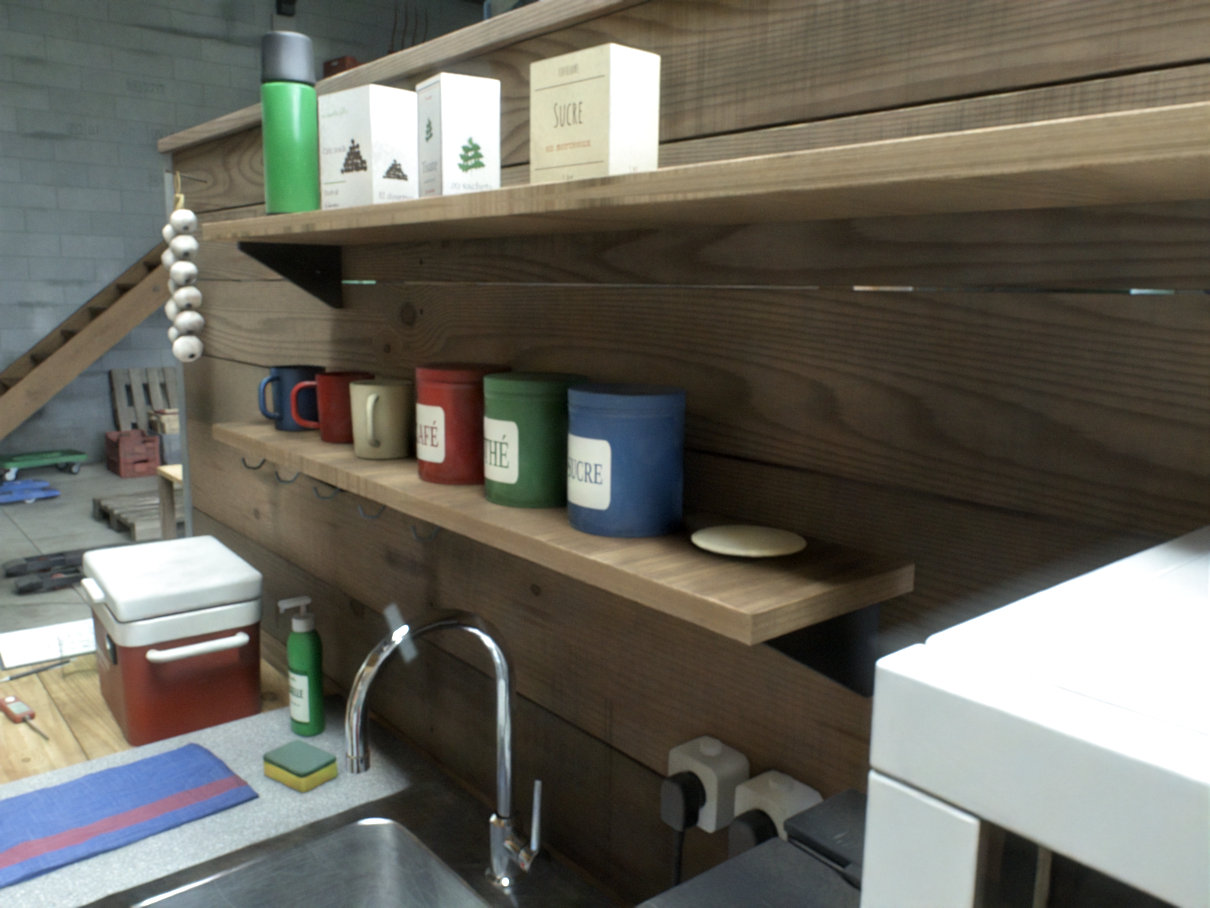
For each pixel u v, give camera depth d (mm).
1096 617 394
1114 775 288
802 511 862
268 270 1770
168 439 8126
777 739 914
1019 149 479
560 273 1101
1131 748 285
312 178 1389
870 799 358
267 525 1901
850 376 809
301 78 1356
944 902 337
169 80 8563
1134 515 645
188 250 1940
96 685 1832
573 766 1174
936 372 747
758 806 873
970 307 721
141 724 1577
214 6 8721
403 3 9884
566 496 952
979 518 731
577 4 1014
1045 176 492
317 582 1733
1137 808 283
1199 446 611
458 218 883
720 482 937
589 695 1137
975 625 382
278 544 1865
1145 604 411
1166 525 630
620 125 829
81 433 8486
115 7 8215
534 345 1152
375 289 1452
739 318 898
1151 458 633
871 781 357
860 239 790
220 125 1852
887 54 756
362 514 1141
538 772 1235
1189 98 597
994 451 717
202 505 2210
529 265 1146
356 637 1626
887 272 773
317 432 1405
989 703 317
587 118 840
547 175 886
